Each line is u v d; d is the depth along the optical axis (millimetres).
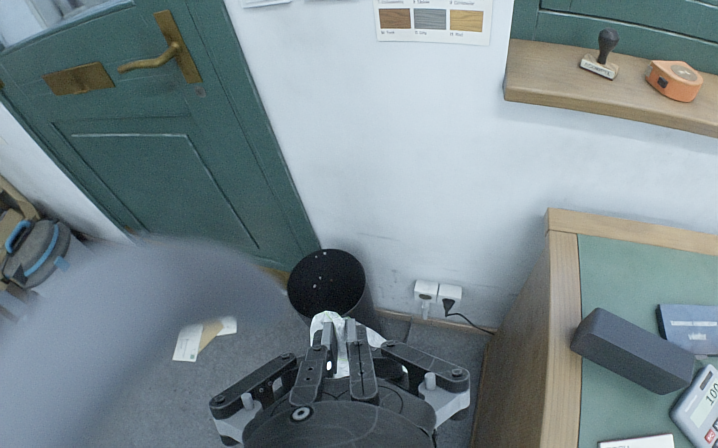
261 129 638
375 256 941
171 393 1182
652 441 316
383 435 95
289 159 709
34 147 1011
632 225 506
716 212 474
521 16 462
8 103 797
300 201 811
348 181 716
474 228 727
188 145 771
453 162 594
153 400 1169
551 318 444
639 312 422
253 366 1220
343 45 466
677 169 445
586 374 390
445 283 960
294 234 966
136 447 1060
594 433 346
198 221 1098
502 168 571
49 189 1317
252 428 131
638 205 532
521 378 590
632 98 377
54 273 1221
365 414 102
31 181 1319
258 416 139
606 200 550
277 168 724
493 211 666
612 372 384
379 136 594
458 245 794
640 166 469
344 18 431
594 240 502
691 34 375
